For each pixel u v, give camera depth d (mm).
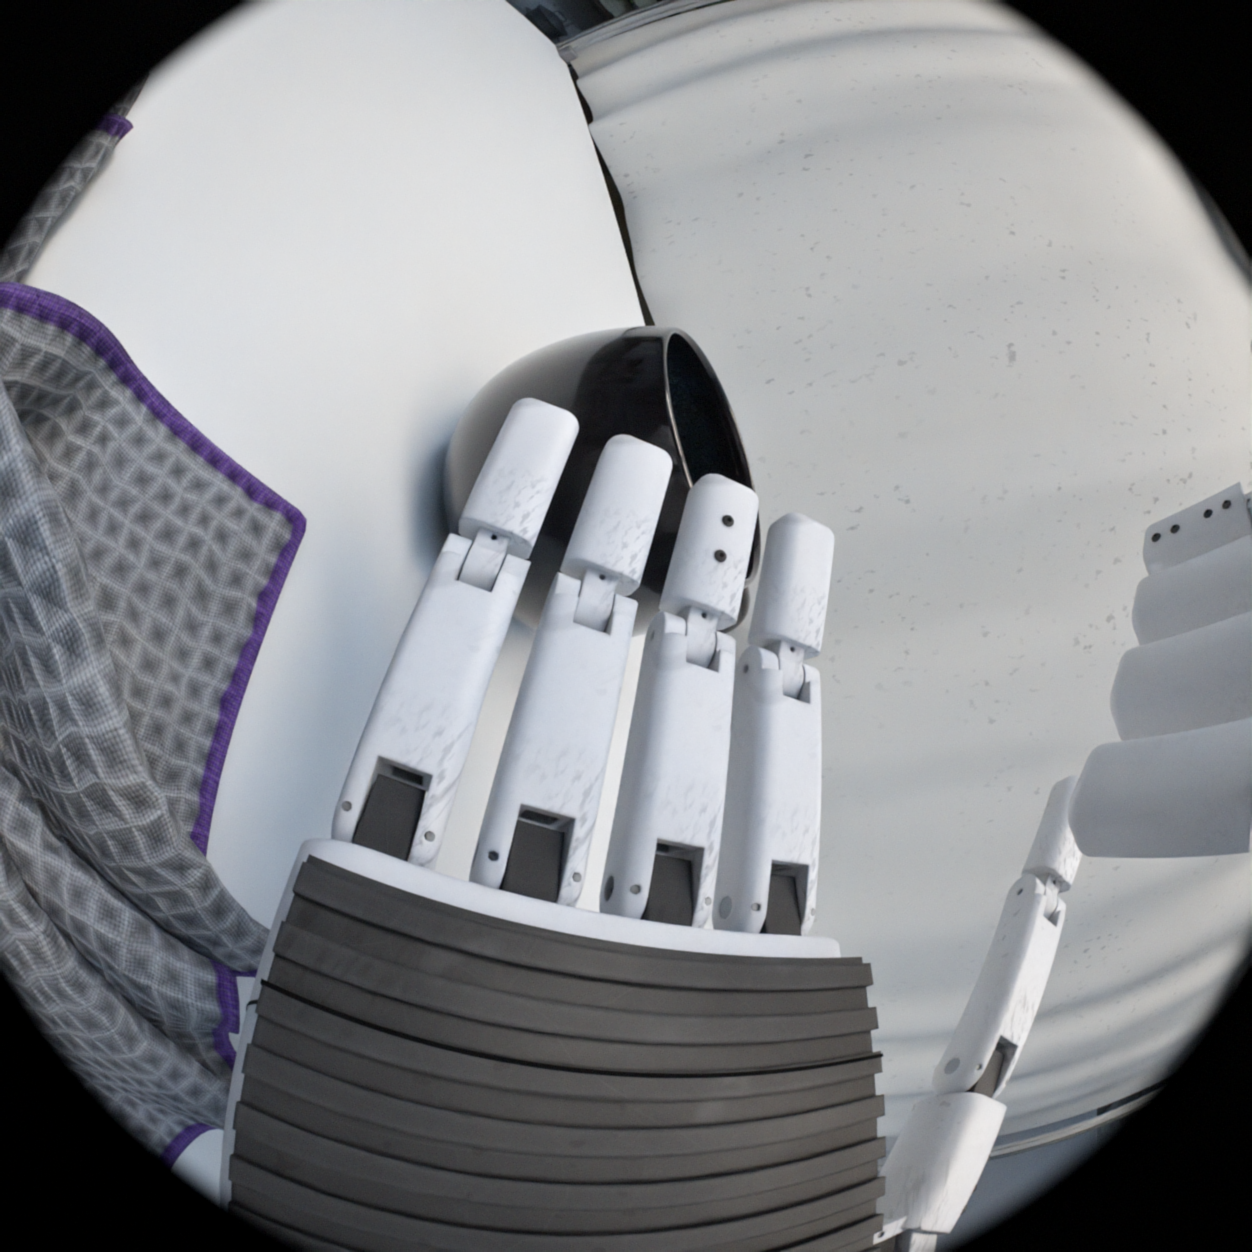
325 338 128
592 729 76
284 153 102
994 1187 447
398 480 153
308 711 114
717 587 96
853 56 254
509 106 245
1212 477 199
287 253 112
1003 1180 455
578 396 127
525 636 199
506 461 90
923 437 333
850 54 254
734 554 99
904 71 245
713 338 400
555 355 137
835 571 364
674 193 386
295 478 119
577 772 72
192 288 85
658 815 73
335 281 131
